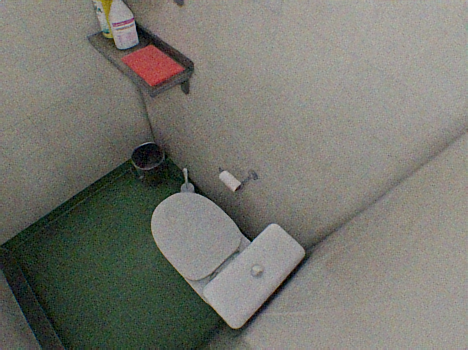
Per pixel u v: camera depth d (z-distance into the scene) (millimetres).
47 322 1327
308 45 548
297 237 1141
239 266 858
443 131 441
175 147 1645
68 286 1469
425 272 208
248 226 1522
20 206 1393
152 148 1806
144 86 881
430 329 152
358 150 618
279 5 537
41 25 898
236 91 841
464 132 405
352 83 526
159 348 1343
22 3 809
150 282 1528
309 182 844
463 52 353
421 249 246
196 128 1242
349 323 254
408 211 368
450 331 137
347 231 663
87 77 1192
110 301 1450
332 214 851
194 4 728
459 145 380
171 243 1215
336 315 298
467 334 125
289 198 997
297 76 623
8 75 927
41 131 1197
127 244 1639
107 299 1454
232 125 987
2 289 1173
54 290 1449
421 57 400
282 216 1129
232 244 1235
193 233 1248
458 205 245
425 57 395
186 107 1185
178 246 1209
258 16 595
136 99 1526
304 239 1103
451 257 192
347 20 454
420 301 184
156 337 1372
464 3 319
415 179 466
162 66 935
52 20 914
